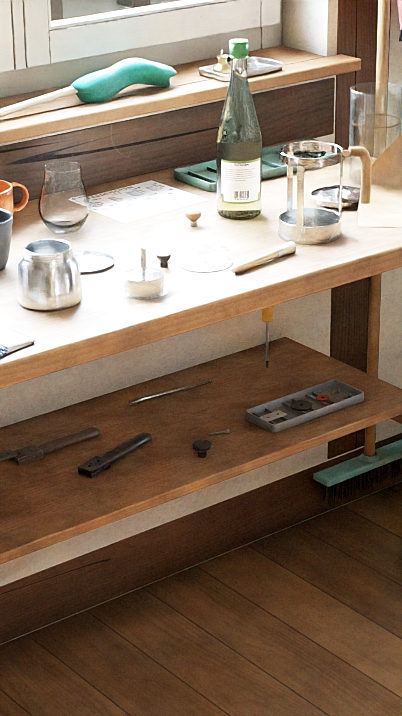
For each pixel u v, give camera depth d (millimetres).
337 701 2999
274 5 3244
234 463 2873
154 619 3261
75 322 2365
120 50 3047
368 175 2681
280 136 3230
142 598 3335
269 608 3295
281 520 3577
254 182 2767
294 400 3094
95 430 2969
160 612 3285
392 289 3574
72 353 2299
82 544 3236
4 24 2875
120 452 2889
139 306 2421
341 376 3217
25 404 3040
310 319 3443
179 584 3384
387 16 3152
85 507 2730
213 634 3209
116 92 2944
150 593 3352
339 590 3356
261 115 3182
